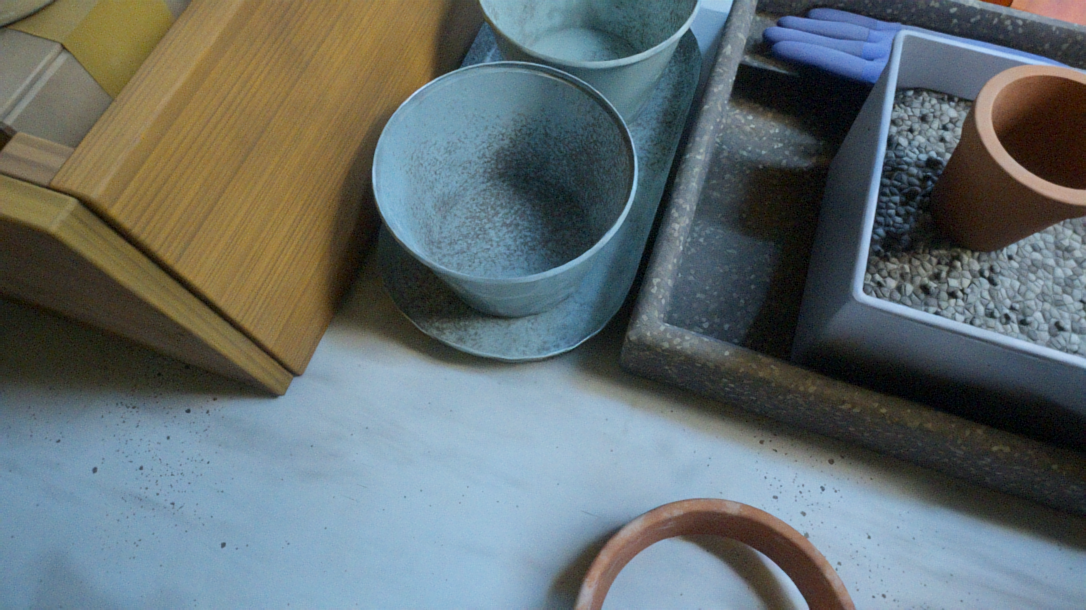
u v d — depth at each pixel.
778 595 0.333
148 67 0.226
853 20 0.434
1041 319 0.297
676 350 0.328
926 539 0.345
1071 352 0.293
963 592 0.335
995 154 0.251
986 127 0.256
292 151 0.299
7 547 0.340
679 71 0.469
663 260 0.345
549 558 0.340
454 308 0.393
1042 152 0.292
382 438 0.364
